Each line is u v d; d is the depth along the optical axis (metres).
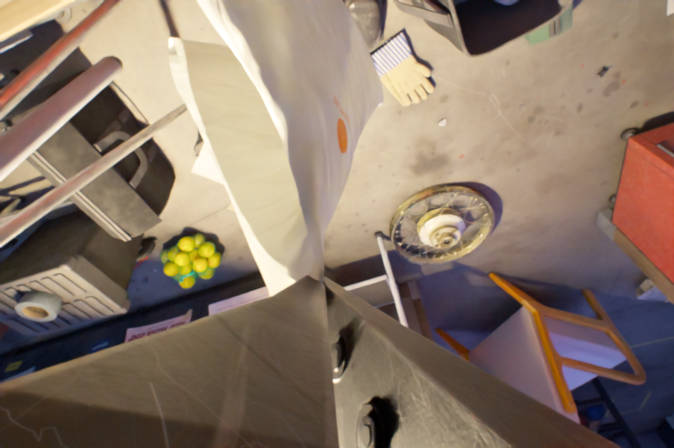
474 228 1.745
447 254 1.810
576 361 1.679
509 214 1.698
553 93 1.293
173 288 1.875
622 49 1.203
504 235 1.797
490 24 0.832
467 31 0.869
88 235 1.284
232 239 1.667
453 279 2.016
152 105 1.209
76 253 1.205
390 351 0.052
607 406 2.693
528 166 1.511
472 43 0.807
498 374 1.920
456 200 1.611
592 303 2.107
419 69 1.171
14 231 0.531
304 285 0.077
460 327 2.388
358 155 1.408
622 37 1.176
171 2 1.013
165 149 1.325
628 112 1.371
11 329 2.005
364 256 1.822
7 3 0.198
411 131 1.354
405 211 1.543
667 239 1.331
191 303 1.795
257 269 1.825
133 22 1.039
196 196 1.482
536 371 1.673
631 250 1.581
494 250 1.871
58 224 1.431
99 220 1.122
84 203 1.058
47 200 0.593
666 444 4.340
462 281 2.036
